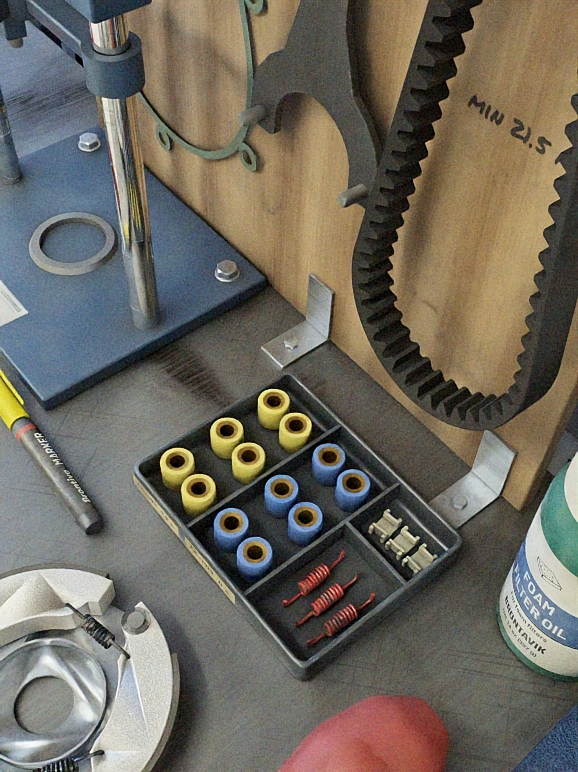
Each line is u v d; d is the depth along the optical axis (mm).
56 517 521
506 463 513
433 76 379
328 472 522
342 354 601
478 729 455
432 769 402
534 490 521
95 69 444
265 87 495
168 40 584
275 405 560
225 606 491
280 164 551
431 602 496
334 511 525
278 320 618
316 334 608
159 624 483
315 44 447
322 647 475
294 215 567
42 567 478
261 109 505
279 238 595
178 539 514
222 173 613
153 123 657
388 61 433
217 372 589
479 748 450
